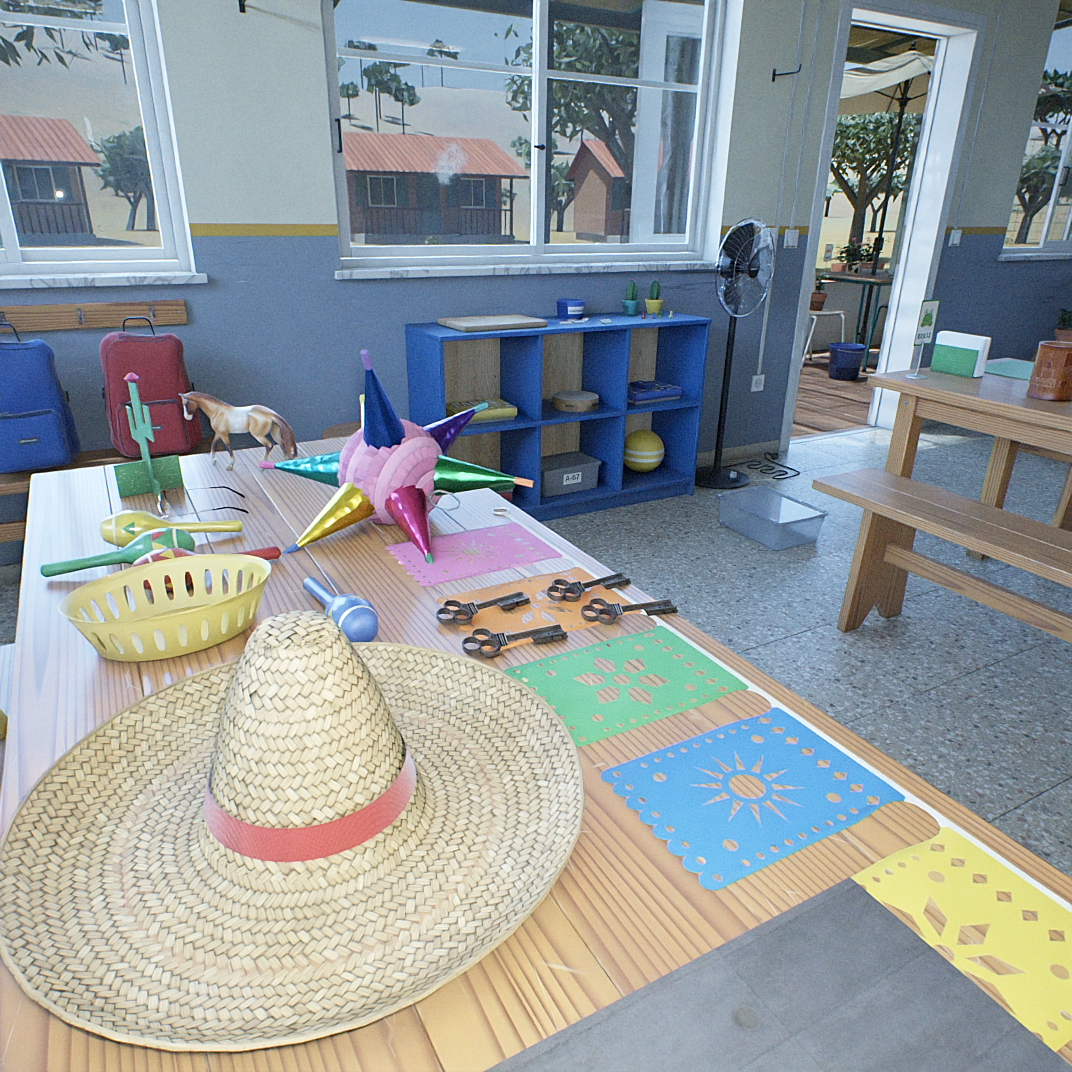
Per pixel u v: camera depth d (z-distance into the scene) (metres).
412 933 0.571
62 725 0.791
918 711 2.110
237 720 0.593
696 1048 0.493
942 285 4.549
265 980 0.535
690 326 3.458
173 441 2.532
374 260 3.049
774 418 4.265
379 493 1.233
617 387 3.315
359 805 0.610
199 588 1.023
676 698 0.850
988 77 4.141
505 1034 0.503
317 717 0.588
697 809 0.693
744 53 3.401
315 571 1.132
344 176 2.897
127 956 0.548
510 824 0.671
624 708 0.832
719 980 0.537
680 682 0.879
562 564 1.166
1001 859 0.645
